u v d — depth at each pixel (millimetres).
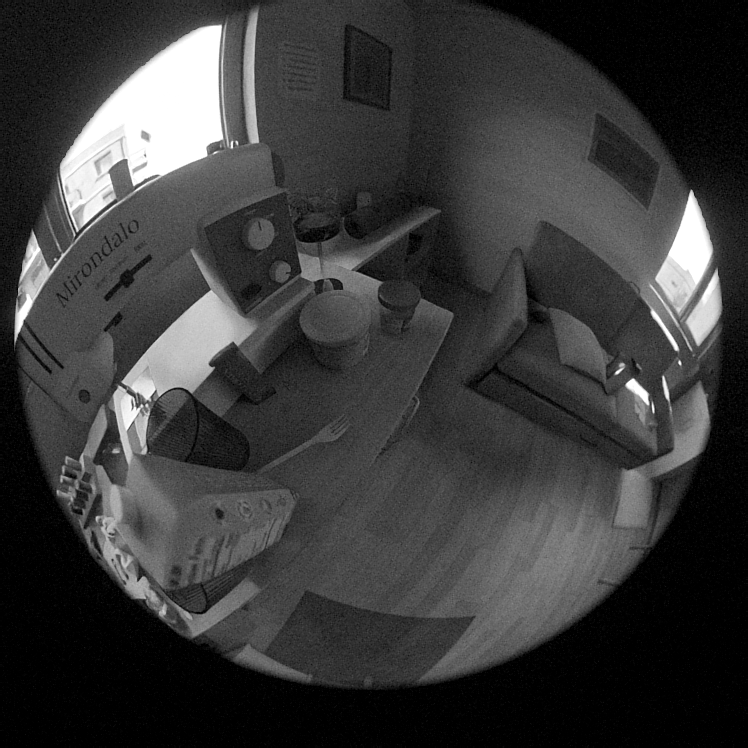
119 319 133
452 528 592
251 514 84
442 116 725
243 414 243
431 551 525
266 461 207
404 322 309
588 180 447
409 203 918
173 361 194
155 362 189
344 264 619
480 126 659
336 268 464
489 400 1004
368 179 941
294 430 237
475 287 1574
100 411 134
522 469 729
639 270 449
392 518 648
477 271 1469
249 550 71
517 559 386
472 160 881
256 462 204
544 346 709
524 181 775
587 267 650
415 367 302
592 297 703
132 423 127
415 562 493
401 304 277
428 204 1310
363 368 300
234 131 325
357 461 217
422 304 391
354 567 481
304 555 502
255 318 244
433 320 365
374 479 769
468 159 890
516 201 909
